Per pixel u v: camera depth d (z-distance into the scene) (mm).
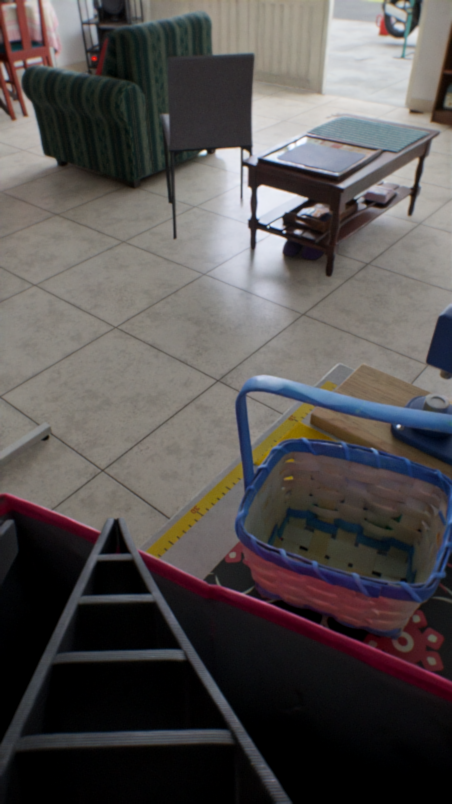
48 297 2542
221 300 2490
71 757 67
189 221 3114
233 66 2389
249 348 2219
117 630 99
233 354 2192
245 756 64
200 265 2734
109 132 3274
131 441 1850
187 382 2070
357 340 2243
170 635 89
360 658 247
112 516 1625
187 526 633
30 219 3180
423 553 543
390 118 4474
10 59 4456
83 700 84
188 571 590
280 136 4195
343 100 4901
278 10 4949
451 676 502
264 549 468
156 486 1705
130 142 3232
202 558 602
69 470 1761
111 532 129
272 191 3408
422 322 2328
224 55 2344
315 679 281
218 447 1821
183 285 2595
